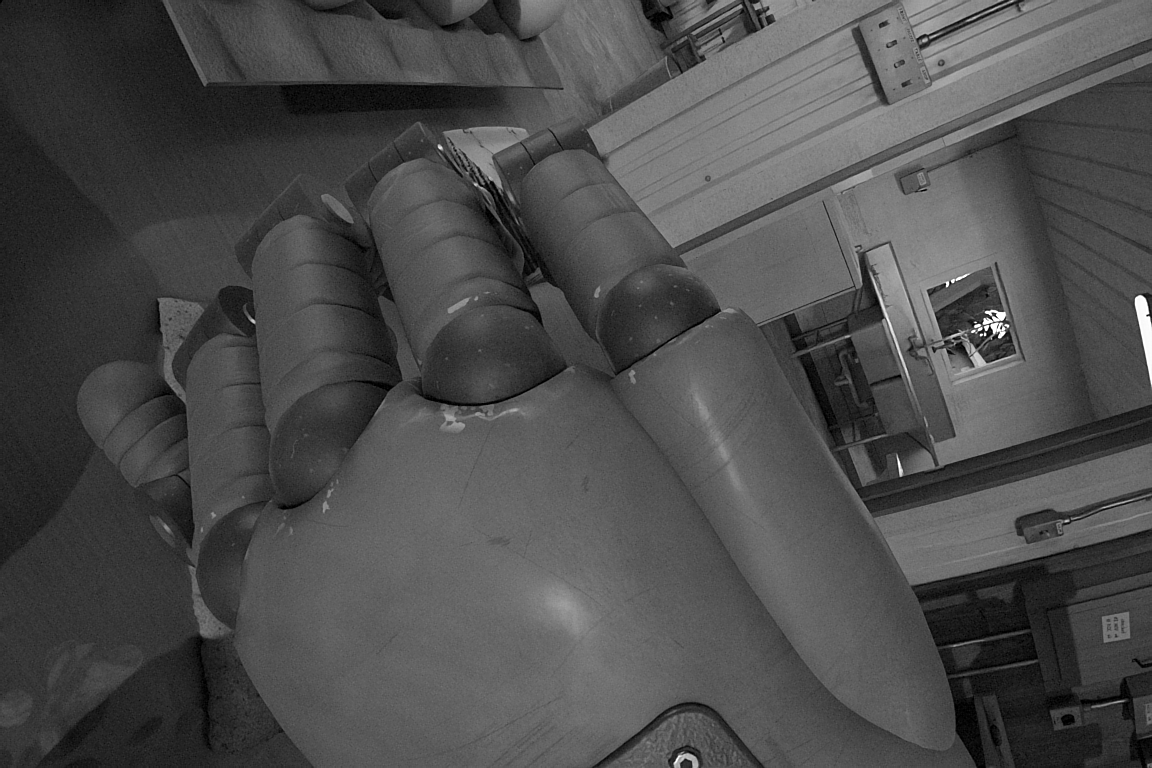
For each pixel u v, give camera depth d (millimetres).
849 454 6526
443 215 81
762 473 65
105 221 162
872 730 66
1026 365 5627
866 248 5681
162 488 95
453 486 61
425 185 86
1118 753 1908
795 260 2859
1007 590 1805
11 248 137
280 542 65
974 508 1753
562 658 60
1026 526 1684
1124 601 1595
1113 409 4858
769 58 1464
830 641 66
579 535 60
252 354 95
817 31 1408
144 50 185
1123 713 1843
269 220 97
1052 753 1988
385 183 89
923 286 5651
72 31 162
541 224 84
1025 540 1766
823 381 6306
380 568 61
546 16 383
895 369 5431
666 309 67
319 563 63
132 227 169
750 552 66
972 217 5295
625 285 70
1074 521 1697
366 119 276
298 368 73
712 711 60
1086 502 1665
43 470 133
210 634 154
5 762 104
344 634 62
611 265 72
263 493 78
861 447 6461
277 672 66
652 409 66
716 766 59
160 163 182
